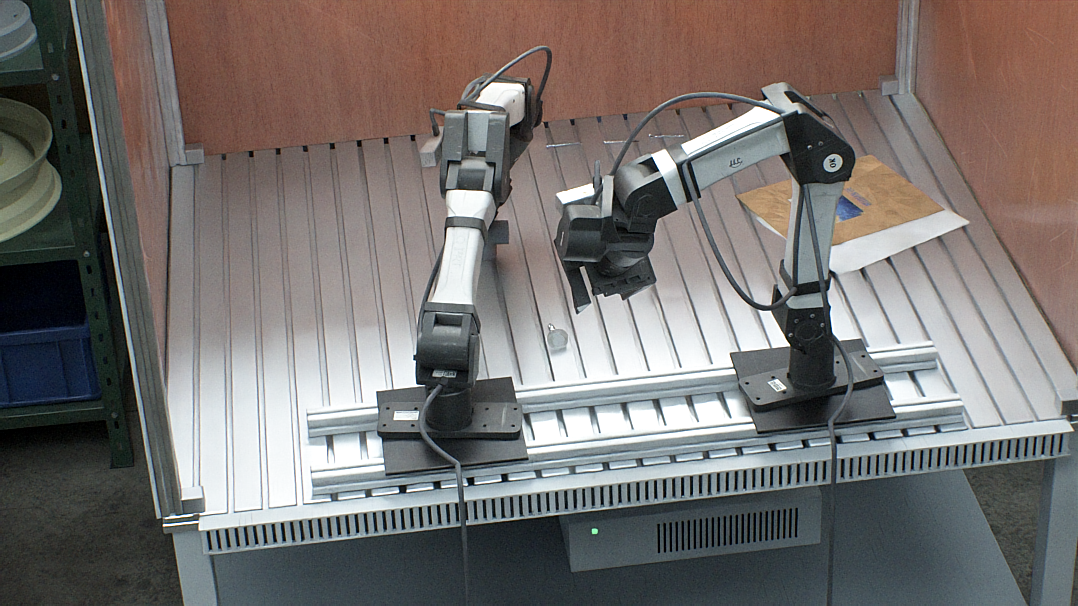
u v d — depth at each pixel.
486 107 3.224
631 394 3.226
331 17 3.795
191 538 3.085
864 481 3.876
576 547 3.676
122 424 4.342
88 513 4.275
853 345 3.265
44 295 4.604
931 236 3.575
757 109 2.952
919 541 3.734
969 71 3.637
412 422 3.131
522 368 3.314
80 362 4.296
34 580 4.114
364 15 3.802
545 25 3.856
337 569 3.734
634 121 3.941
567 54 3.890
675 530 3.684
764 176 3.761
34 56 3.976
